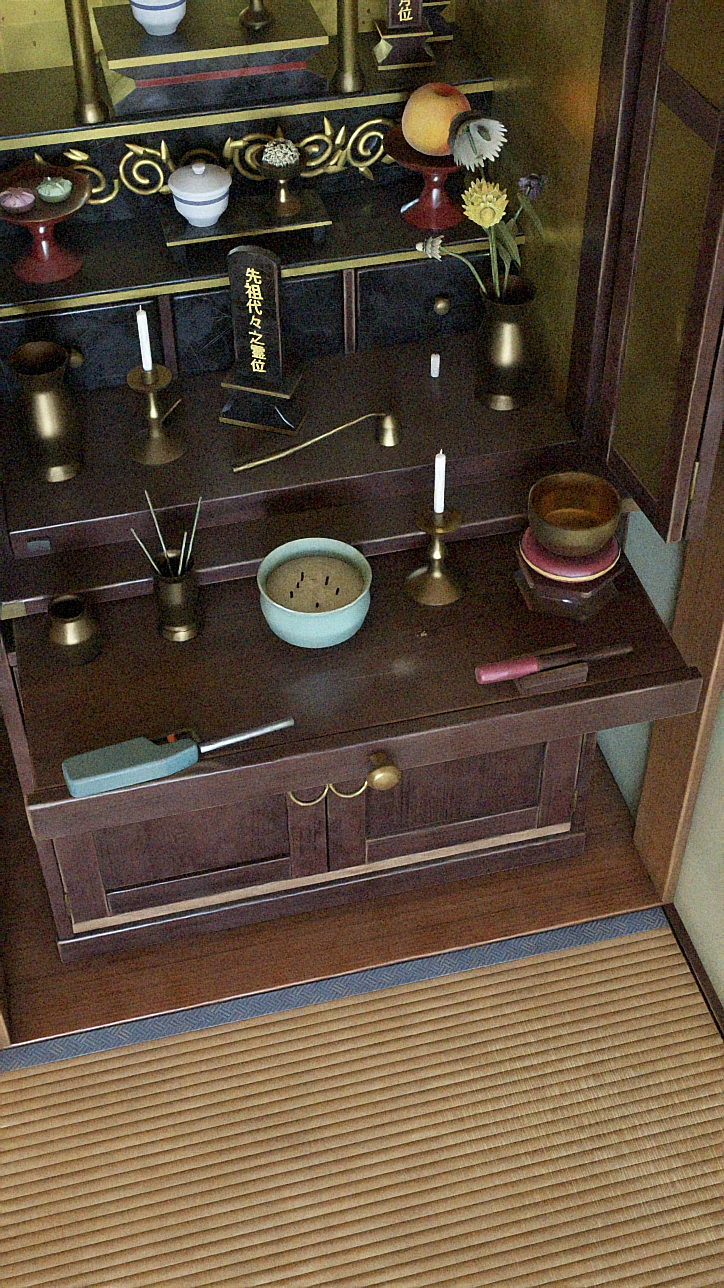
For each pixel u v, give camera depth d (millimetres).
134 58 1685
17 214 1655
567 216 1632
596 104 1499
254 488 1660
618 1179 1840
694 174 1363
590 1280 1756
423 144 1710
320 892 2081
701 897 2008
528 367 1717
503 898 2121
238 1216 1811
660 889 2110
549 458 1725
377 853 2058
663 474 1555
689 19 1308
